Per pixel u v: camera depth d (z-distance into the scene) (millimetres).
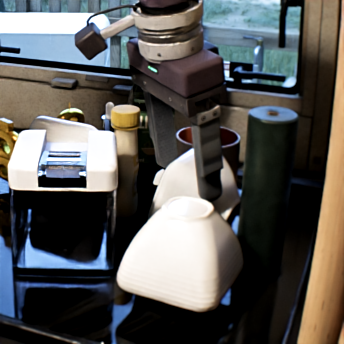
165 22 618
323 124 966
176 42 630
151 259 585
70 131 821
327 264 243
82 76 1147
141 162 849
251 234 639
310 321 253
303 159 993
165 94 658
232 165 807
